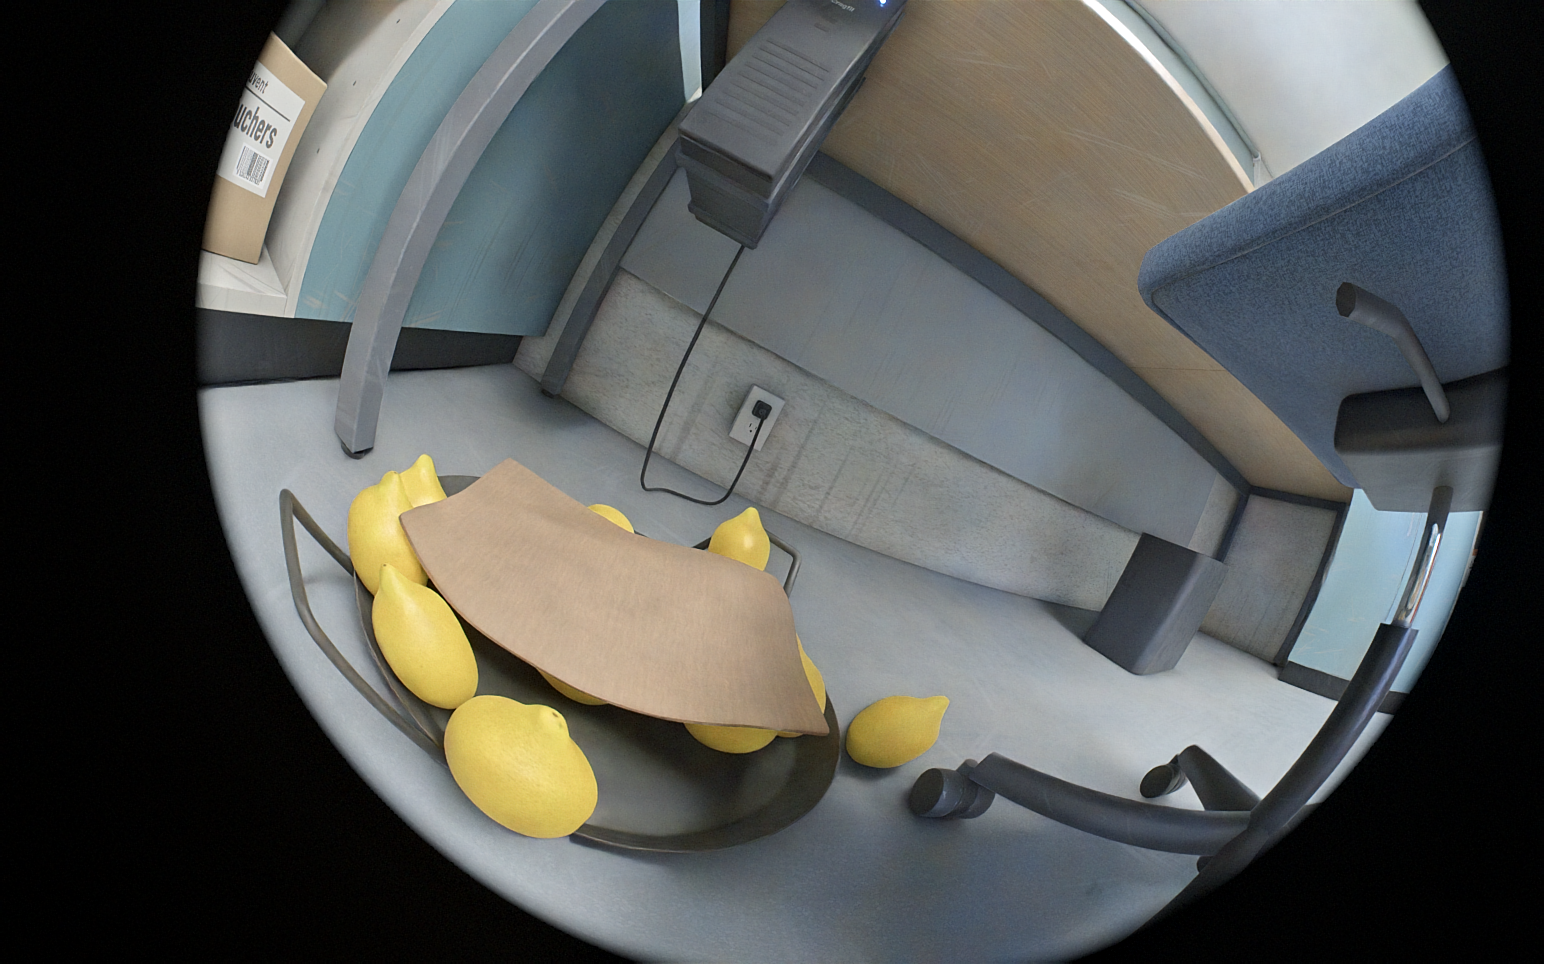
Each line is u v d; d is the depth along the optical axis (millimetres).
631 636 214
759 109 357
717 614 277
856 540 988
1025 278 1010
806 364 908
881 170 881
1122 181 542
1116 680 586
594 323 849
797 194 908
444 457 331
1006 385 1028
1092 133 495
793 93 365
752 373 937
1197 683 593
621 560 277
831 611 565
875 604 662
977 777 197
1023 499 1108
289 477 88
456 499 212
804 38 368
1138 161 487
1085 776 259
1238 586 1226
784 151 363
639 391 873
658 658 209
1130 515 1157
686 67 766
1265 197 141
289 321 134
